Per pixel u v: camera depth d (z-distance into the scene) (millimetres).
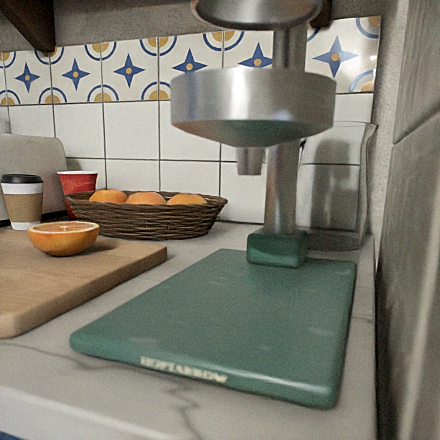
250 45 718
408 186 269
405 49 518
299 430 190
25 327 285
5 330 275
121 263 409
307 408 207
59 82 881
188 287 343
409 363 174
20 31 812
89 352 247
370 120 673
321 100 251
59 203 812
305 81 239
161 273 442
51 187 787
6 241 501
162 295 322
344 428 192
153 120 818
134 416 198
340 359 230
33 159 739
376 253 723
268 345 239
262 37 708
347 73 670
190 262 490
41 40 832
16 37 907
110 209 590
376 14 646
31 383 225
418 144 235
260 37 709
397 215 339
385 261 442
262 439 183
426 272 160
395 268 300
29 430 217
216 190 799
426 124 209
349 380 234
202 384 227
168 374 237
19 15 777
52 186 789
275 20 314
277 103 236
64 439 208
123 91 828
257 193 770
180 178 822
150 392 218
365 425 195
